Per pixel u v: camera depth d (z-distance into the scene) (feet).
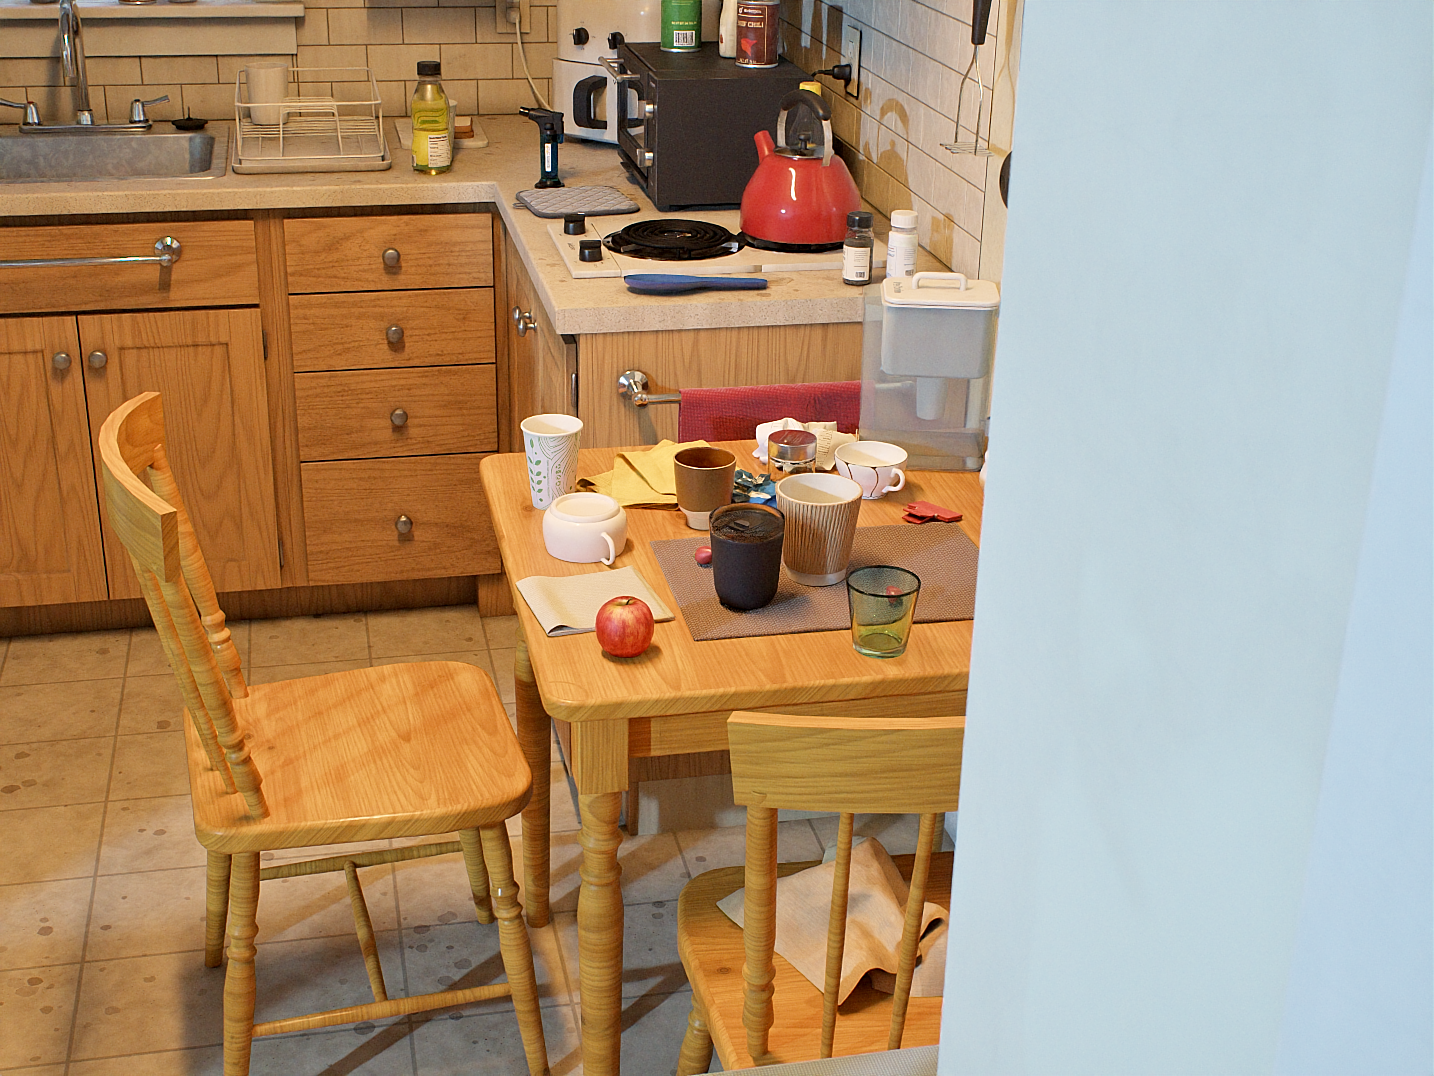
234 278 11.408
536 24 13.206
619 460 8.399
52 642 12.241
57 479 11.681
